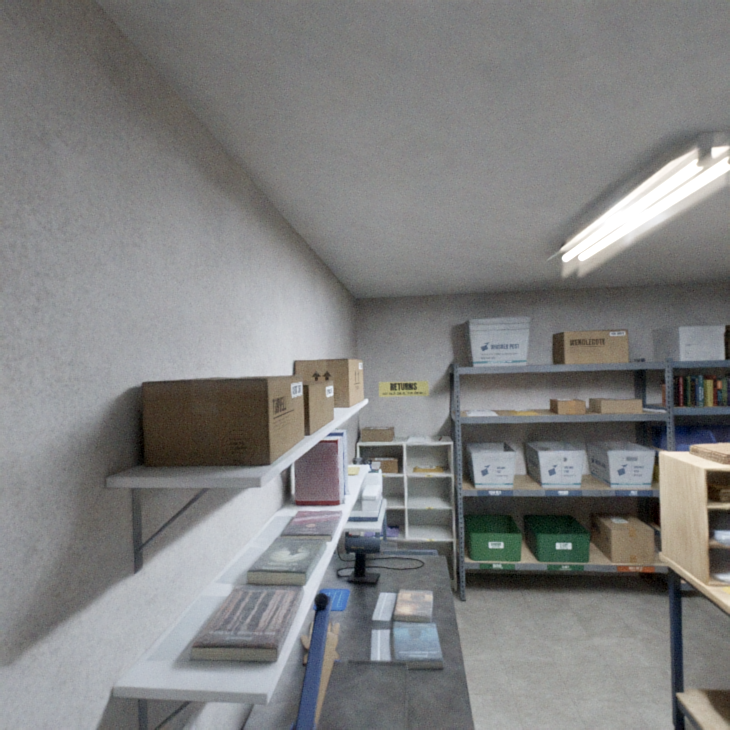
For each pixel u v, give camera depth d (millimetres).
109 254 789
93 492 734
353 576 2143
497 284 3680
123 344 820
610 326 3983
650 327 3948
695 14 842
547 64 972
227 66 949
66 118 698
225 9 799
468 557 3713
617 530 3532
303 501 1737
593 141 1320
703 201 1856
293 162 1400
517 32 875
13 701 580
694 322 3910
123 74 843
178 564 986
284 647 857
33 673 611
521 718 2415
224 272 1273
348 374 1923
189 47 891
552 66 979
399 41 891
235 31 852
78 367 709
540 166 1479
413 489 4151
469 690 2633
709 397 3585
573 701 2525
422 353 4158
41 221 646
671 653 2314
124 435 816
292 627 923
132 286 852
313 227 2052
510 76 1009
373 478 2780
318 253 2520
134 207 865
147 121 916
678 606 2284
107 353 777
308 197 1690
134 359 852
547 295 4038
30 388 619
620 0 805
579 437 4016
